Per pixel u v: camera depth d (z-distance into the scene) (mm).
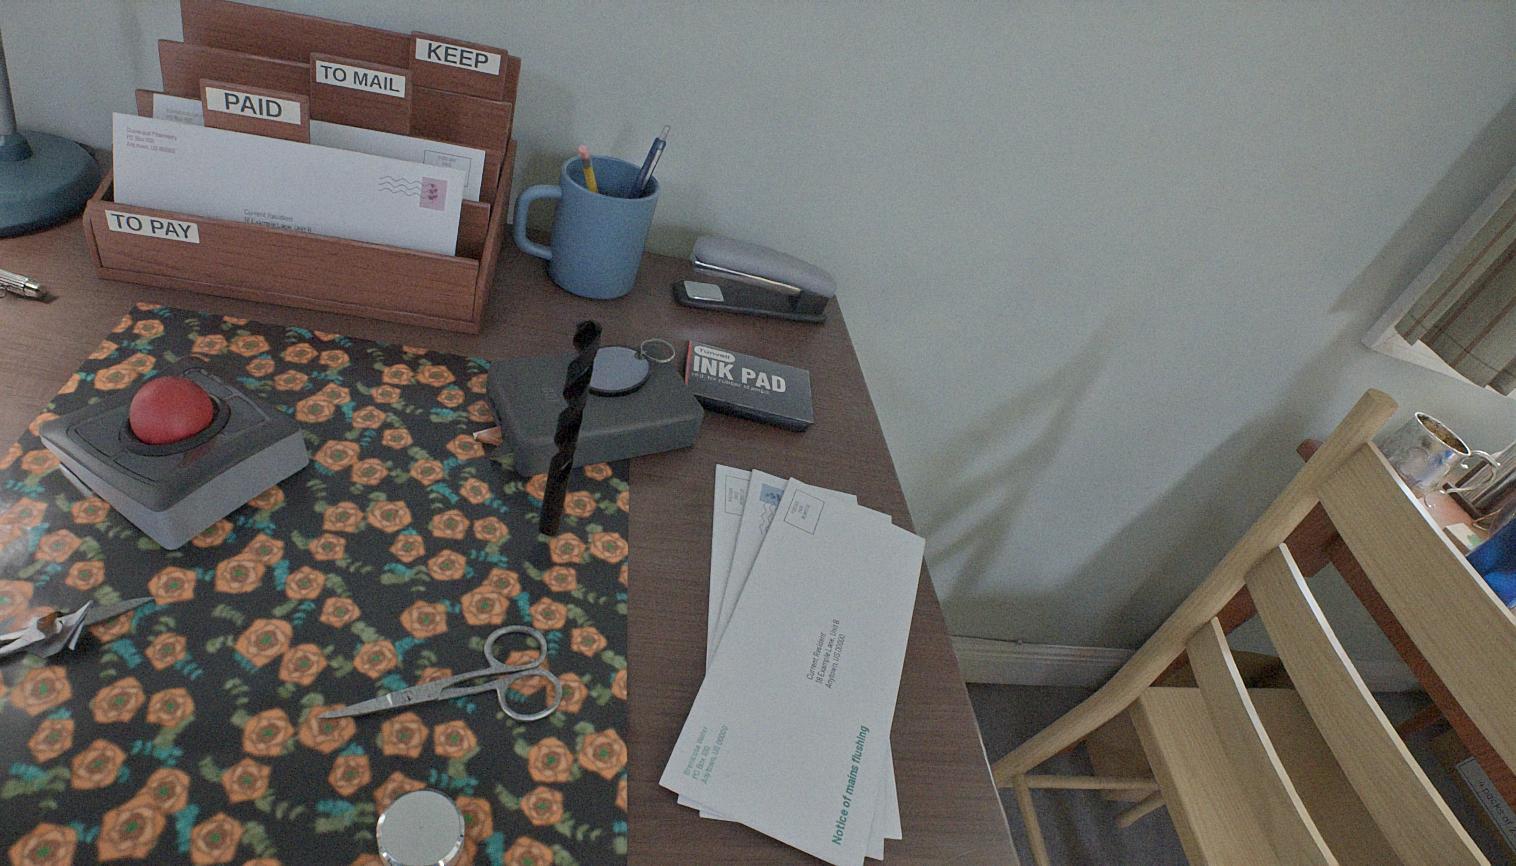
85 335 430
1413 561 509
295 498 395
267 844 270
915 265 770
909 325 823
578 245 590
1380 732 523
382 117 505
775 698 389
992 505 1049
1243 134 688
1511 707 425
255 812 277
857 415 612
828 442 574
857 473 557
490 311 572
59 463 360
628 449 488
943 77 638
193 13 502
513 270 623
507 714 341
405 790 304
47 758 263
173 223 452
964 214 733
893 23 603
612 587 417
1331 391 952
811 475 540
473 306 530
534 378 479
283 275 491
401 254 493
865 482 552
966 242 756
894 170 696
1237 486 1076
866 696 406
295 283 497
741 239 735
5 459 350
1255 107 669
